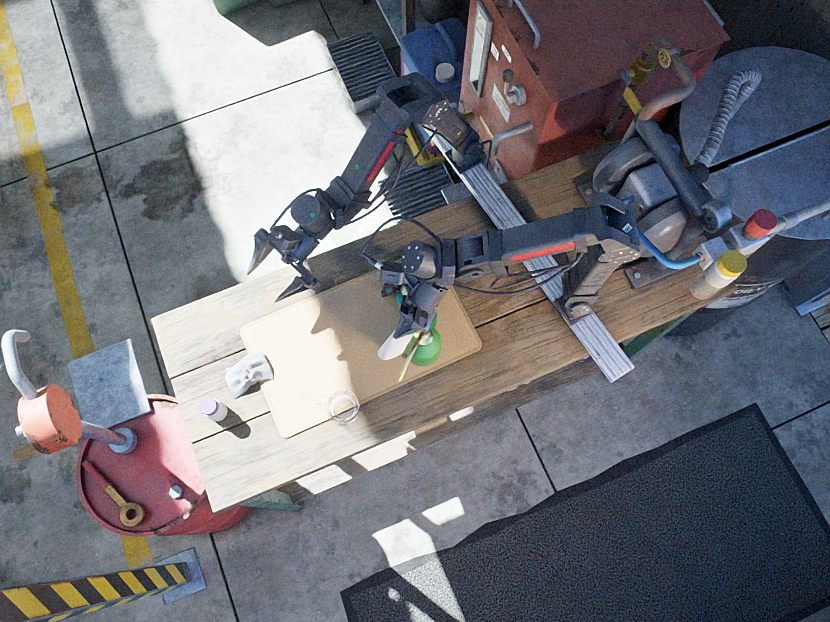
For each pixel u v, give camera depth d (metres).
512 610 2.044
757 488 2.161
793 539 2.107
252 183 2.549
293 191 2.536
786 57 1.681
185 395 1.382
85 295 2.399
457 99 2.218
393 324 1.427
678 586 2.064
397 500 2.157
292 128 2.630
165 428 1.673
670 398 2.263
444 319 1.430
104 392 1.689
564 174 1.551
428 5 2.431
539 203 1.526
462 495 2.161
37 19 2.826
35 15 2.833
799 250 1.594
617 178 1.330
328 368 1.396
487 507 2.148
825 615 2.032
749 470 2.180
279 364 1.399
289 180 2.552
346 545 2.111
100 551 2.107
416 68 2.189
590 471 2.184
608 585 2.066
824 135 1.602
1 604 1.124
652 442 2.214
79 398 1.684
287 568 2.089
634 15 1.525
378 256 1.484
